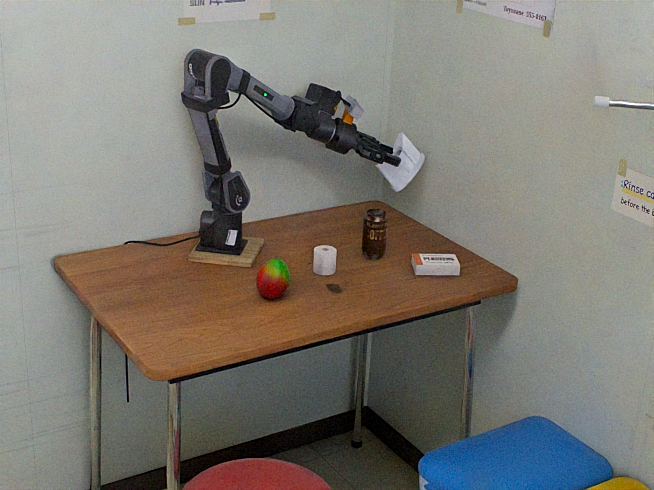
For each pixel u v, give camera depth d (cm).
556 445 204.9
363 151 225.0
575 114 197.3
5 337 217.8
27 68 199.6
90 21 203.0
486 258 228.3
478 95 221.0
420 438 264.1
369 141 229.4
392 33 243.7
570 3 193.5
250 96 210.3
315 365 268.9
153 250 219.7
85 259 213.6
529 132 209.3
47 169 209.3
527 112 208.8
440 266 213.5
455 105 228.4
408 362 262.8
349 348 273.3
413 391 263.2
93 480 232.6
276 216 244.7
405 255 223.5
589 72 192.4
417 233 235.9
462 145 228.7
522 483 192.4
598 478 197.5
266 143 235.7
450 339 245.3
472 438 206.7
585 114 195.1
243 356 180.7
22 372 223.0
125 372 237.4
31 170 207.5
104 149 214.5
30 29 197.2
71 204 214.9
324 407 276.2
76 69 205.0
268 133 235.0
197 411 253.1
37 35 198.3
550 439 206.8
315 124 222.2
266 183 239.7
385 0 239.2
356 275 212.4
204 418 255.1
